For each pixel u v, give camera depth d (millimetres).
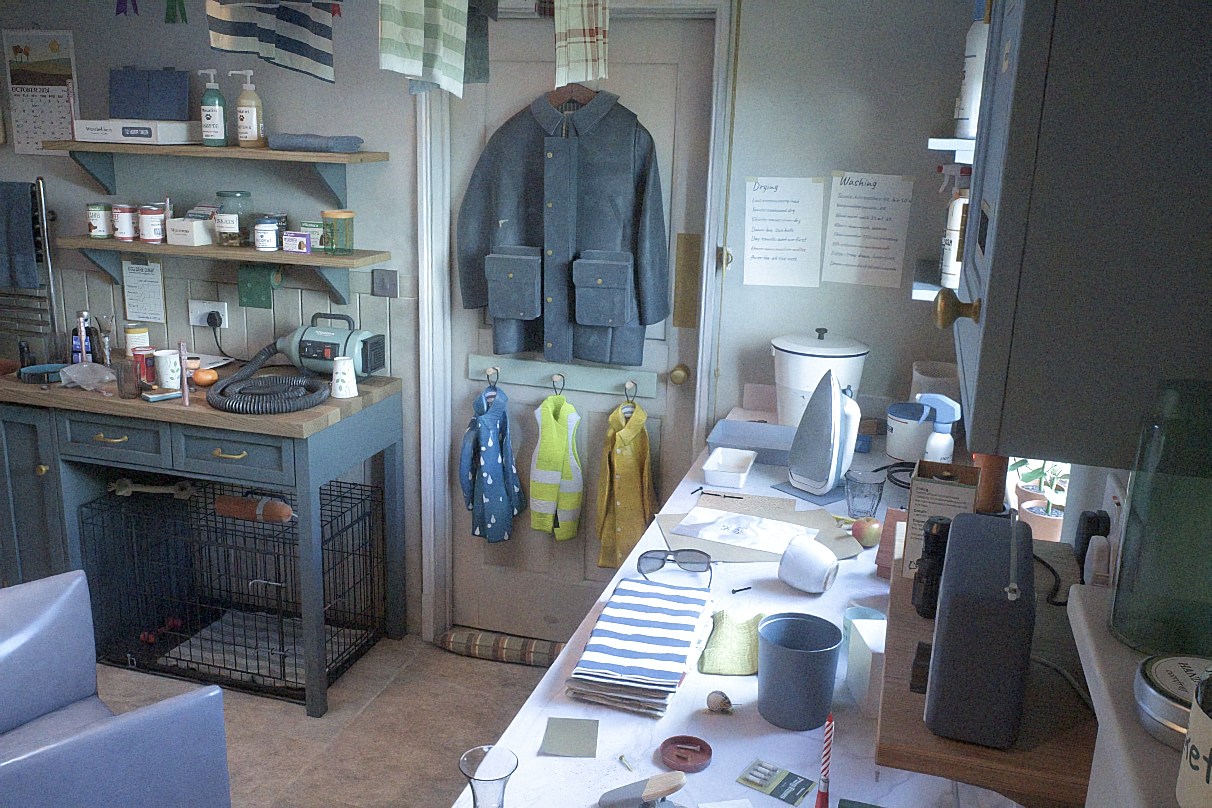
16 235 3563
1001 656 791
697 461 2589
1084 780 787
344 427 3071
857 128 2823
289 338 3312
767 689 1460
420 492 3479
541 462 3342
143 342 3514
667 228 3149
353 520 3580
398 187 3244
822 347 2735
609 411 3331
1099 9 666
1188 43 657
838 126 2836
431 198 3220
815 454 2356
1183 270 688
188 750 1860
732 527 2168
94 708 2296
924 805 1302
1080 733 846
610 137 3044
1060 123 688
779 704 1450
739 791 1318
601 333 3151
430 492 3450
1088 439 729
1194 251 683
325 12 2027
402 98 3172
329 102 3243
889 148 2812
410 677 3349
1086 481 1196
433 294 3294
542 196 3165
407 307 3332
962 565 850
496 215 3179
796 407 2787
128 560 3466
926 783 1346
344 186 3279
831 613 1806
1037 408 734
